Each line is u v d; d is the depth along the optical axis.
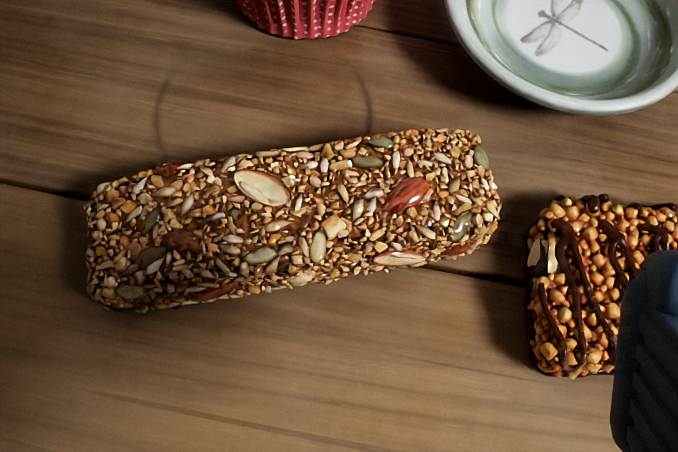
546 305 0.206
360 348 0.210
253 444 0.193
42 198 0.219
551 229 0.220
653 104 0.269
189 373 0.200
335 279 0.215
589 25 0.272
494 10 0.269
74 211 0.218
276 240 0.198
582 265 0.212
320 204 0.205
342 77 0.256
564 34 0.268
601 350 0.202
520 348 0.217
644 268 0.113
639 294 0.109
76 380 0.194
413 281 0.223
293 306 0.214
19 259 0.208
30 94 0.236
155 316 0.206
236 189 0.204
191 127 0.238
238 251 0.195
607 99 0.249
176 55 0.251
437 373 0.210
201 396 0.197
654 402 0.099
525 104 0.261
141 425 0.191
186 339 0.204
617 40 0.271
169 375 0.199
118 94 0.240
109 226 0.199
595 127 0.260
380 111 0.251
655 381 0.099
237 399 0.198
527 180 0.246
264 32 0.261
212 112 0.242
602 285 0.213
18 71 0.239
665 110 0.269
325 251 0.200
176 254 0.193
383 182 0.211
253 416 0.197
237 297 0.209
